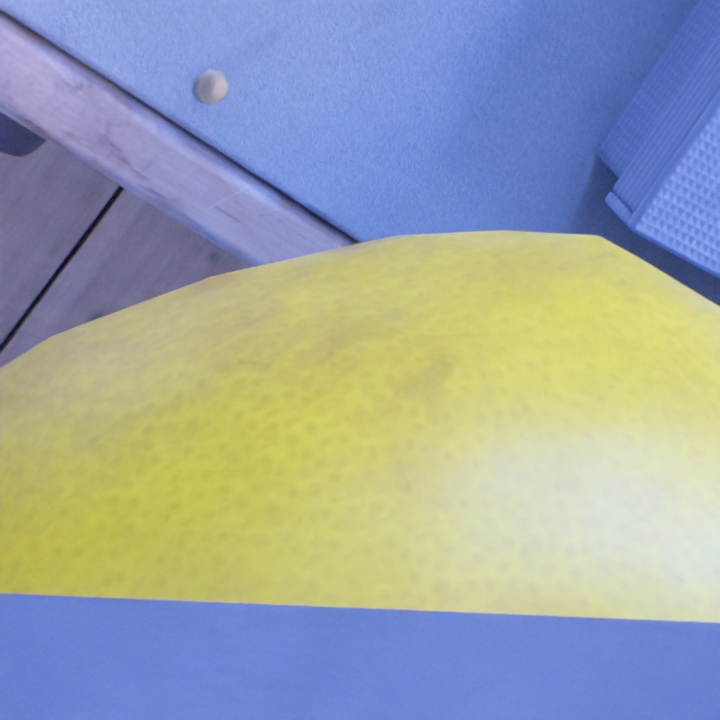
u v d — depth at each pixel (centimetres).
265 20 40.9
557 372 9.0
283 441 8.8
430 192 43.9
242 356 9.2
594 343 9.2
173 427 9.0
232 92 41.5
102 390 9.4
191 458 8.8
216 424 8.9
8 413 9.7
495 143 43.7
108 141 41.4
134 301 144.5
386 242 10.4
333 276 9.8
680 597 8.6
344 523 8.5
